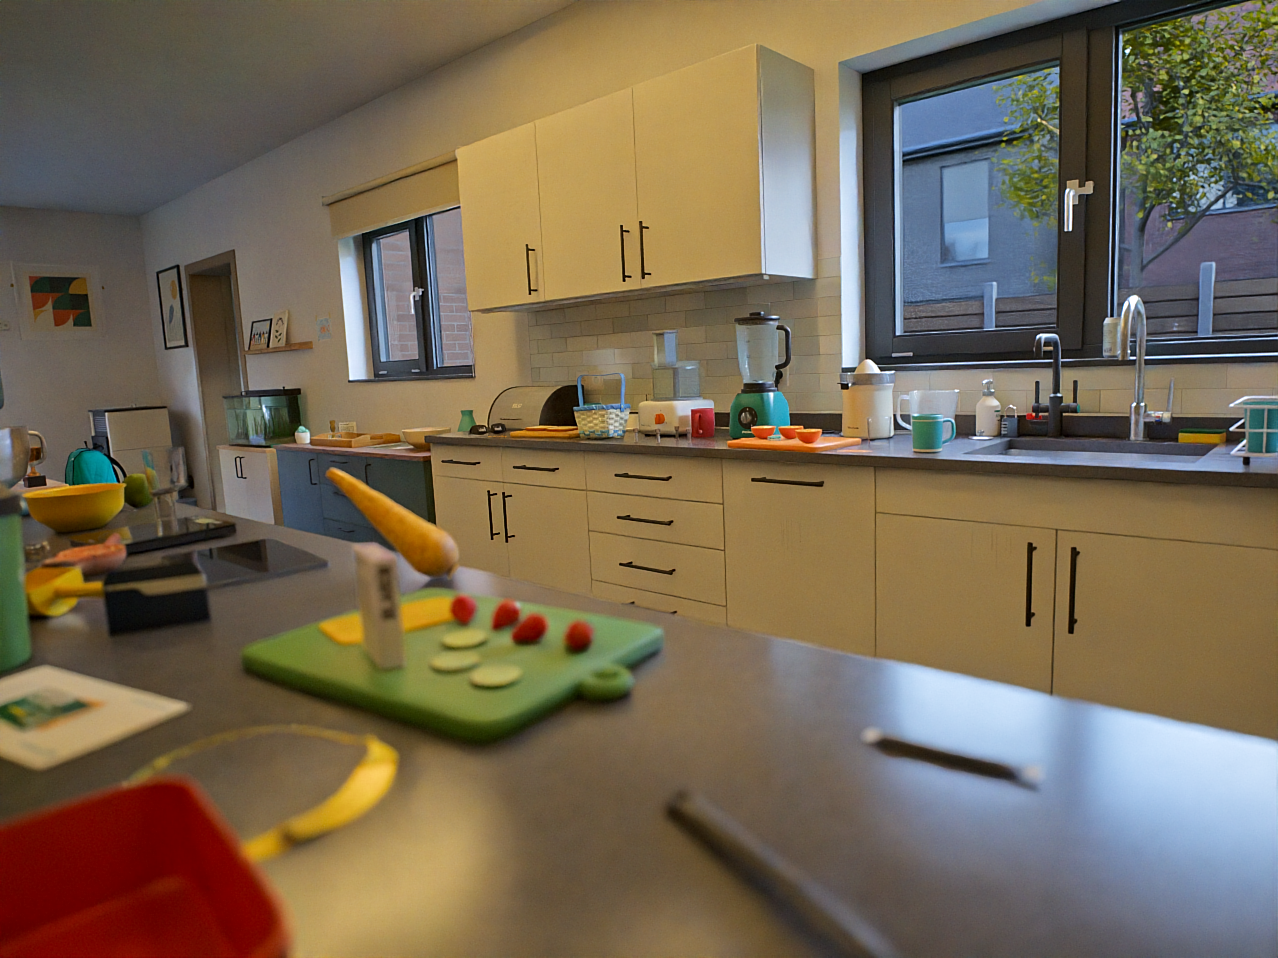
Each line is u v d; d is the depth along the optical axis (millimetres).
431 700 614
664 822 466
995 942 357
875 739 546
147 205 6807
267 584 1055
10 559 760
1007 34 2472
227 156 5473
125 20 3337
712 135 2634
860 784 498
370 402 4951
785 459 2291
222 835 365
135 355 7284
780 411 2662
